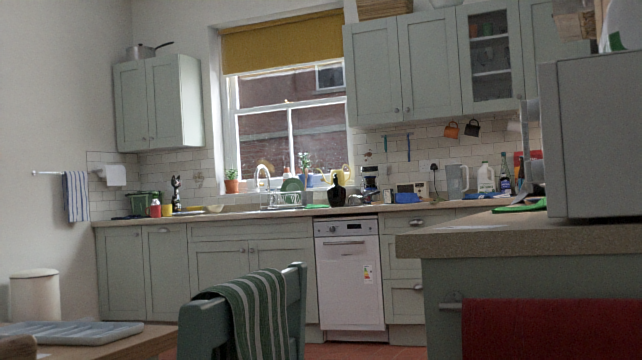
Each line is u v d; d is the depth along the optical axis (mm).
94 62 5376
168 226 4968
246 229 4723
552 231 1021
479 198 4086
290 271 1003
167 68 5328
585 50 4127
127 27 5785
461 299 1075
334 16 5258
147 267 5041
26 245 4625
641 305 918
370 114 4666
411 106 4552
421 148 4844
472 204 4067
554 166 1052
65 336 1182
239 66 5575
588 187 1032
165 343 1232
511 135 4601
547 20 4220
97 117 5364
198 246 4868
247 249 4711
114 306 5171
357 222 4390
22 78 4694
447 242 1084
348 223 4415
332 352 4285
